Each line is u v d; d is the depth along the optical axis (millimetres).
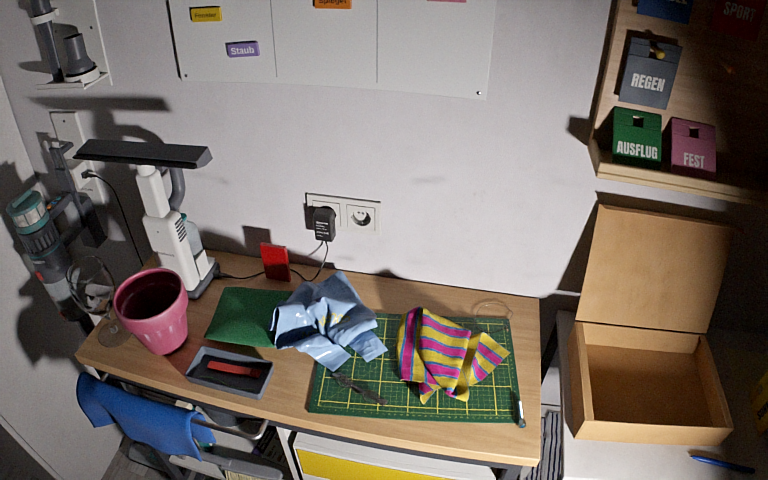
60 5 783
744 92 629
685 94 660
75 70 800
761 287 864
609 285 863
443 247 977
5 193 1001
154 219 865
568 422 785
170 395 841
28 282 1114
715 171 667
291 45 761
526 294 1008
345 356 871
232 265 1071
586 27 661
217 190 1005
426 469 846
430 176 883
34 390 1147
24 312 1105
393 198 929
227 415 1209
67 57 793
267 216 1021
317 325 899
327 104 834
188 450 847
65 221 1188
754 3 532
